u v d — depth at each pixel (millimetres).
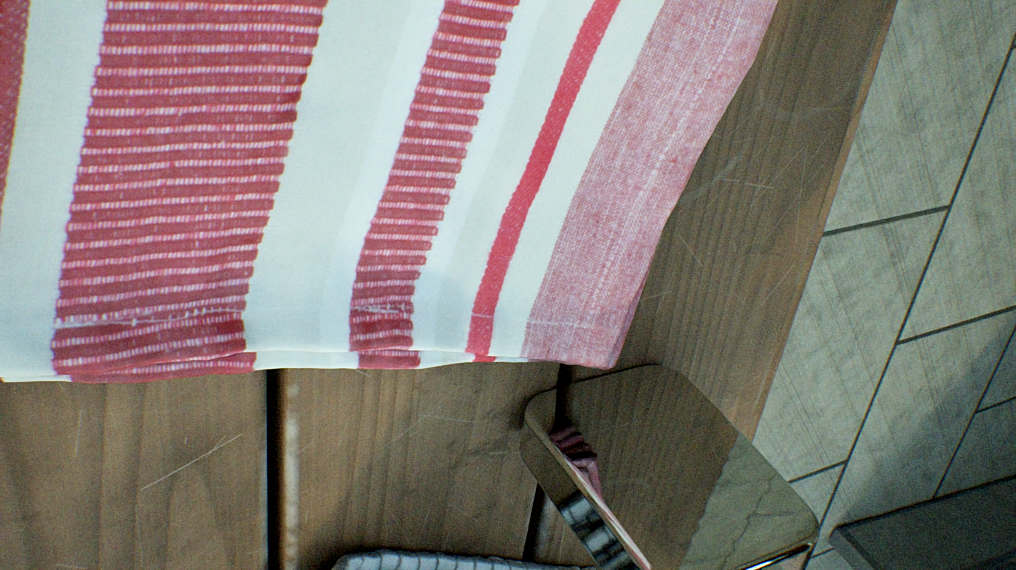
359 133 320
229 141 297
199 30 275
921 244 1947
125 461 357
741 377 510
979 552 2478
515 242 376
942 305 2111
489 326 384
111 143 280
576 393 442
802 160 443
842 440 2215
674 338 467
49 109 265
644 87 360
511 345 393
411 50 313
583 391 443
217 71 284
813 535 397
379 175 331
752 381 516
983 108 1809
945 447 2493
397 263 354
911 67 1652
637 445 420
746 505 402
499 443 449
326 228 333
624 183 382
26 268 285
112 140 279
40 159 272
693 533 388
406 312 363
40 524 354
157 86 277
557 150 363
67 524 360
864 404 2176
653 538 384
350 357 355
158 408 352
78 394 333
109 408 342
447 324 374
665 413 438
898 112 1698
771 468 421
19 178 271
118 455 355
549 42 335
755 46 360
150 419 353
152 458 363
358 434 405
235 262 321
